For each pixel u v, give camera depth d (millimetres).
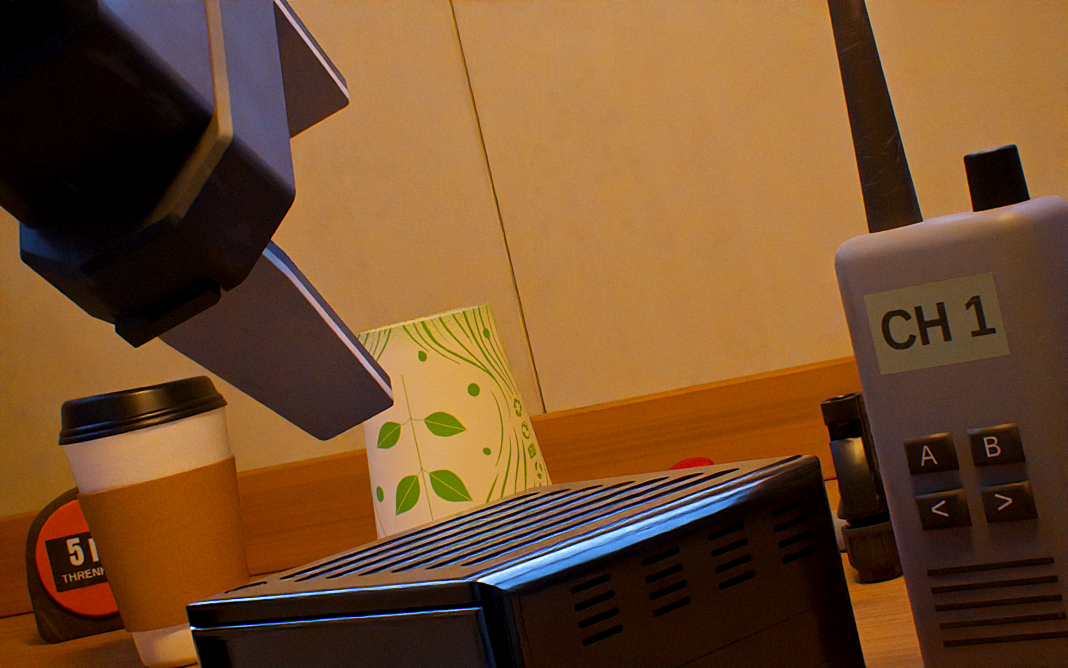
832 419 804
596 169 1128
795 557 596
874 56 628
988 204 609
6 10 494
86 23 488
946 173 1058
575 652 539
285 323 542
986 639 618
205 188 507
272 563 1217
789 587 591
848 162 1076
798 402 1087
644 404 1119
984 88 1045
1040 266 598
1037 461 601
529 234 1147
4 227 1276
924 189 1063
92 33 489
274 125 532
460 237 1163
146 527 963
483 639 529
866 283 622
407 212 1173
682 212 1113
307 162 1193
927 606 627
